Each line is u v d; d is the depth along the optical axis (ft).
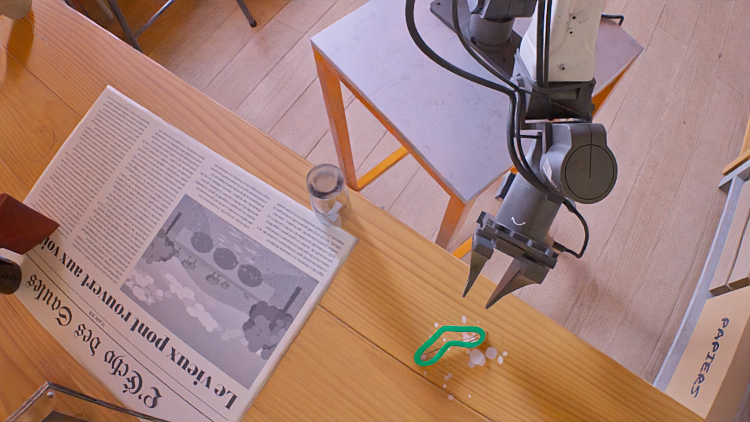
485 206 4.826
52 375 1.818
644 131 5.094
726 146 5.031
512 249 1.478
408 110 2.123
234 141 2.176
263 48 5.524
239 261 1.989
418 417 1.775
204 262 1.986
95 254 2.005
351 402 1.799
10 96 2.329
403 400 1.798
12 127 2.255
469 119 2.104
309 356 1.860
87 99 2.289
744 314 3.234
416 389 1.811
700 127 5.116
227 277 1.967
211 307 1.926
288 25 5.631
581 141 1.270
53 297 1.935
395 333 1.885
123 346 1.869
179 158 2.154
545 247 1.501
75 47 2.419
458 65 2.200
